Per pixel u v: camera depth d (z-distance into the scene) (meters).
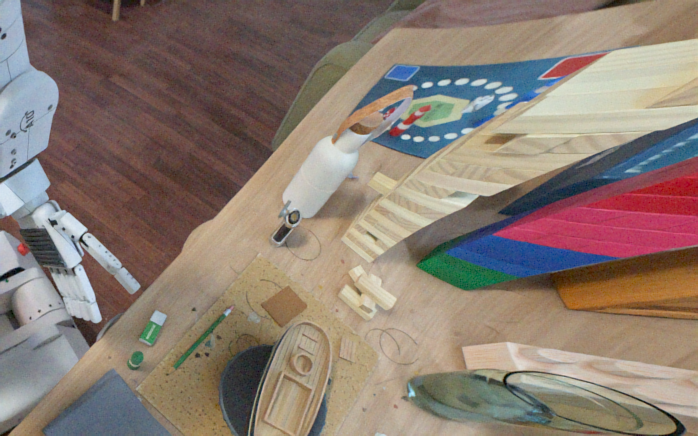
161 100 1.968
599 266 0.692
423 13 1.392
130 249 1.614
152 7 2.348
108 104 1.951
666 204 0.588
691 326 0.683
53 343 1.054
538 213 0.644
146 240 1.632
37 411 0.620
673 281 0.657
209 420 0.612
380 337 0.669
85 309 0.544
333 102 0.922
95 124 1.895
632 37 0.911
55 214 0.462
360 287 0.669
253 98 1.998
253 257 0.734
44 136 0.424
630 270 0.677
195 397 0.626
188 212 1.689
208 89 2.014
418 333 0.672
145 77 2.041
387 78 0.943
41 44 2.155
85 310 0.545
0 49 0.303
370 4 2.302
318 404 0.550
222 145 1.848
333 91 0.939
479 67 0.926
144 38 2.194
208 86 2.024
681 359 0.664
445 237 0.756
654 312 0.678
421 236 0.758
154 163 1.798
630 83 0.519
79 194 1.726
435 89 0.915
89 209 1.694
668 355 0.666
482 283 0.688
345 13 2.298
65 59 2.097
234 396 0.603
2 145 0.380
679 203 0.586
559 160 0.532
